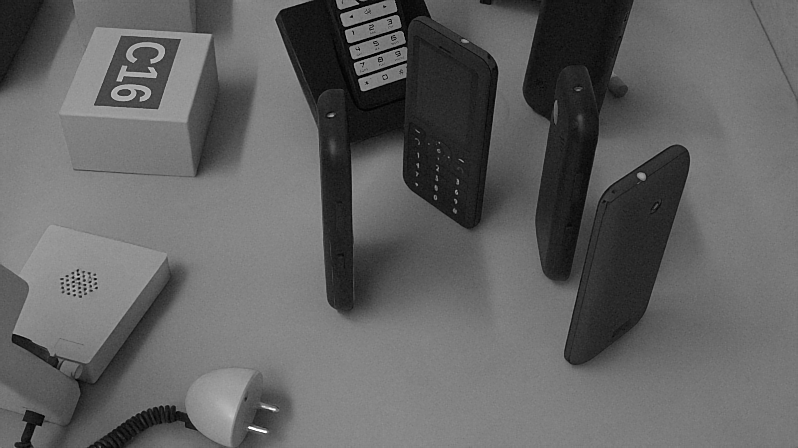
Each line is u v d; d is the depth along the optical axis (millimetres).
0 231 593
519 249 598
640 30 751
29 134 650
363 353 543
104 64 629
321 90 633
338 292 539
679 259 597
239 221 605
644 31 750
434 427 514
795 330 564
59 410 489
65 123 602
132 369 531
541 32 635
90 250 560
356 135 635
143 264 555
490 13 758
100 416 511
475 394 528
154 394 521
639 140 668
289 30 632
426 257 591
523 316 564
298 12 636
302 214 611
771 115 690
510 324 560
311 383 529
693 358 549
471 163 566
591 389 533
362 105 637
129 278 548
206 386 491
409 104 578
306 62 632
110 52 638
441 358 543
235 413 481
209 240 594
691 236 610
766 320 569
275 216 609
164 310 558
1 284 397
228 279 575
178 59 635
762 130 679
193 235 596
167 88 616
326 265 530
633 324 548
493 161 649
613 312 516
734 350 554
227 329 551
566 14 614
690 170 650
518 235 606
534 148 659
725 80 714
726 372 543
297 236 599
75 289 541
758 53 737
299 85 693
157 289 559
